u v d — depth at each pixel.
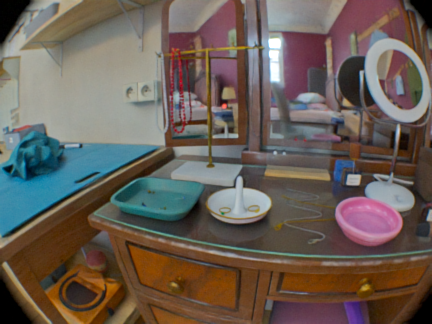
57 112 0.934
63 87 0.873
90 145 0.780
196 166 0.571
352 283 0.280
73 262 0.880
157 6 0.635
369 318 0.405
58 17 0.500
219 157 0.707
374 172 0.525
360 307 0.379
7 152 0.841
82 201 0.403
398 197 0.335
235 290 0.346
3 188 0.373
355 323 0.342
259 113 0.587
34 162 0.444
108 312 0.615
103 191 0.467
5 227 0.229
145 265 0.399
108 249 1.112
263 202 0.395
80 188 0.412
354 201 0.344
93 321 0.529
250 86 0.571
